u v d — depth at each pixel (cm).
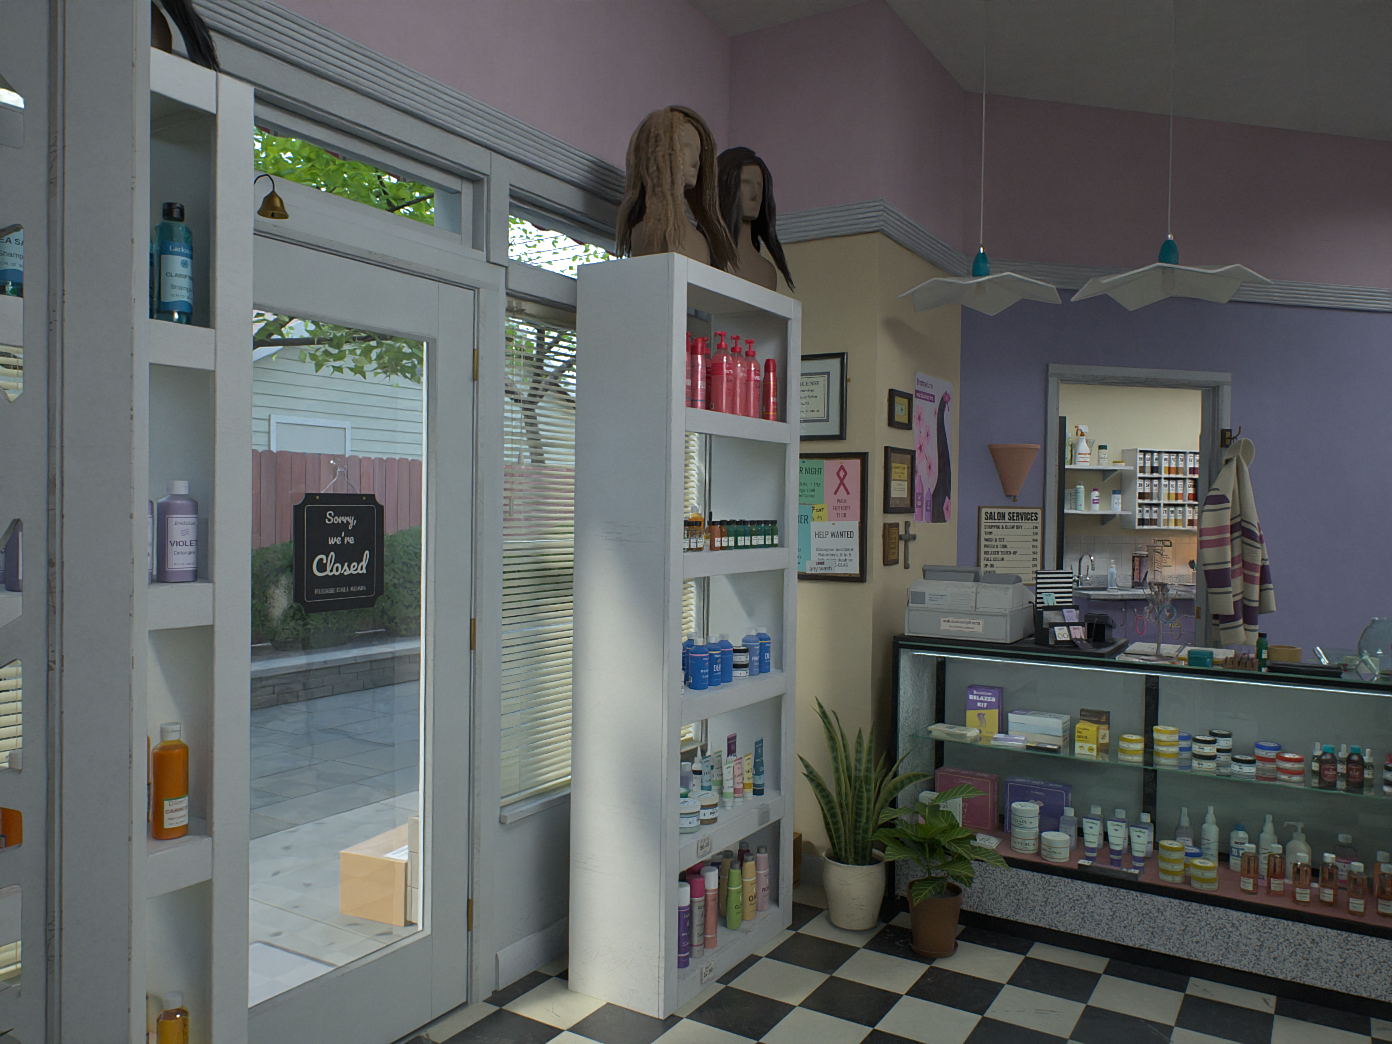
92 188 66.5
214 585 172.1
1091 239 480.3
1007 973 323.8
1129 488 710.6
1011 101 469.3
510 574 316.7
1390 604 524.6
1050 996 308.9
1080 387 711.2
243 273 175.4
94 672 67.1
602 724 301.7
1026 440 474.5
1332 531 515.4
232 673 175.2
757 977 318.6
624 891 298.0
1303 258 508.0
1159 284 354.0
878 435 385.6
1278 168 503.6
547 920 328.2
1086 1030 289.0
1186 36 407.5
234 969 176.7
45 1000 67.9
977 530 469.7
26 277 66.8
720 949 320.8
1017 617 356.5
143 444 69.5
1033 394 474.9
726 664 329.4
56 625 66.9
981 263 371.3
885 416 391.1
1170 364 491.6
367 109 259.8
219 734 173.4
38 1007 67.8
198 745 182.9
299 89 242.9
